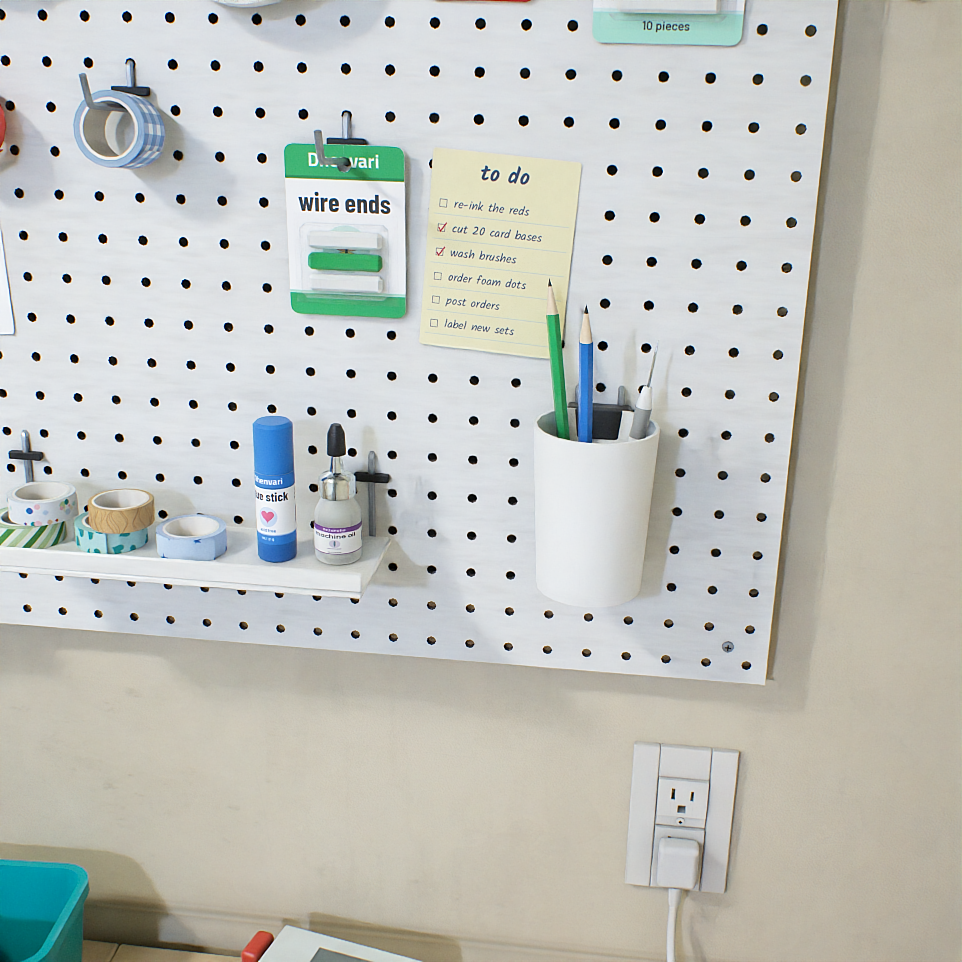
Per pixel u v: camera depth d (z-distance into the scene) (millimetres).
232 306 776
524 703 870
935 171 718
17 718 931
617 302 744
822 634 823
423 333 765
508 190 730
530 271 743
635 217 726
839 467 784
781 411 753
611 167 741
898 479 782
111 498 793
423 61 713
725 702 849
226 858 949
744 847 885
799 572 811
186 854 952
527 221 734
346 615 838
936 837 862
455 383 774
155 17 724
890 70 704
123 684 908
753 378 748
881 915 889
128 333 792
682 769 864
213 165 748
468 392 775
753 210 716
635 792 875
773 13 680
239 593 845
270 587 737
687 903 907
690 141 708
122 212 766
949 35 694
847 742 847
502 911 931
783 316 734
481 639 831
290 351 781
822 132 697
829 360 763
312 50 719
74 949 898
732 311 737
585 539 716
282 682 890
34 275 787
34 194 769
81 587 858
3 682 922
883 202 728
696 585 798
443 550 813
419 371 774
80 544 779
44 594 864
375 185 731
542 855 910
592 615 820
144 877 965
